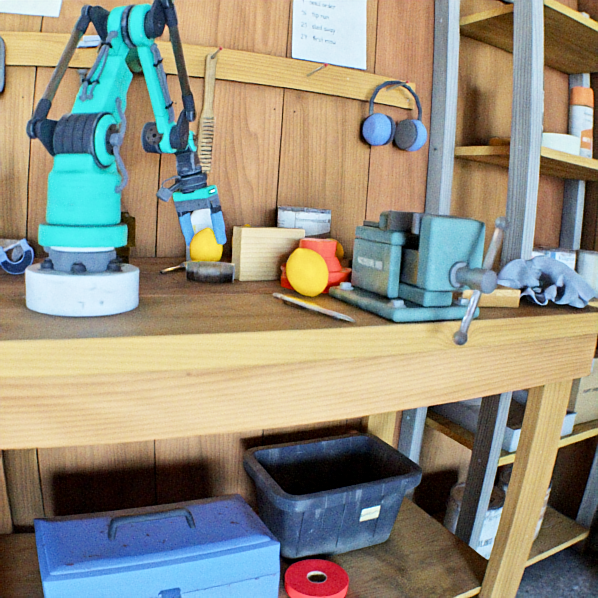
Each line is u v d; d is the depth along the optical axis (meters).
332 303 0.801
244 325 0.637
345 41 1.282
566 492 1.748
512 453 1.296
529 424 0.971
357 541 1.195
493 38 1.406
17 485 1.154
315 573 1.084
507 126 1.553
